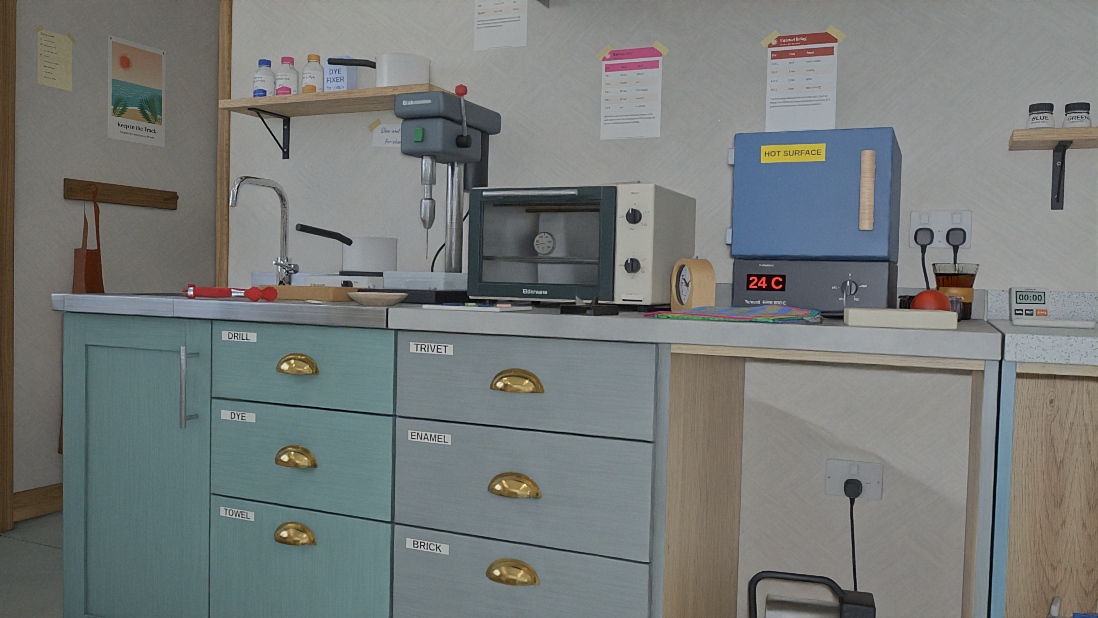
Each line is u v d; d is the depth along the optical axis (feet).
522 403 5.083
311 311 5.558
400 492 5.433
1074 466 5.668
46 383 11.328
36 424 11.220
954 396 6.015
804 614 5.319
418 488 5.379
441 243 7.629
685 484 5.160
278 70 7.960
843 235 5.048
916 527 6.129
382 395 5.472
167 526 6.271
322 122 8.116
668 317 4.736
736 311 5.023
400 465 5.429
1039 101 5.771
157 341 6.237
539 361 5.034
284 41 8.276
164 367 6.250
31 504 11.150
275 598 5.850
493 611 5.187
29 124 10.985
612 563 4.879
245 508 5.939
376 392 5.489
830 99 6.302
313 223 8.179
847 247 5.041
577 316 4.829
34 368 11.169
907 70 6.094
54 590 8.666
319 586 5.700
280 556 5.826
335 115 8.055
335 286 7.027
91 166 11.812
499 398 5.142
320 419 5.669
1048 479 5.730
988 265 5.914
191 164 13.379
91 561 6.597
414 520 5.396
